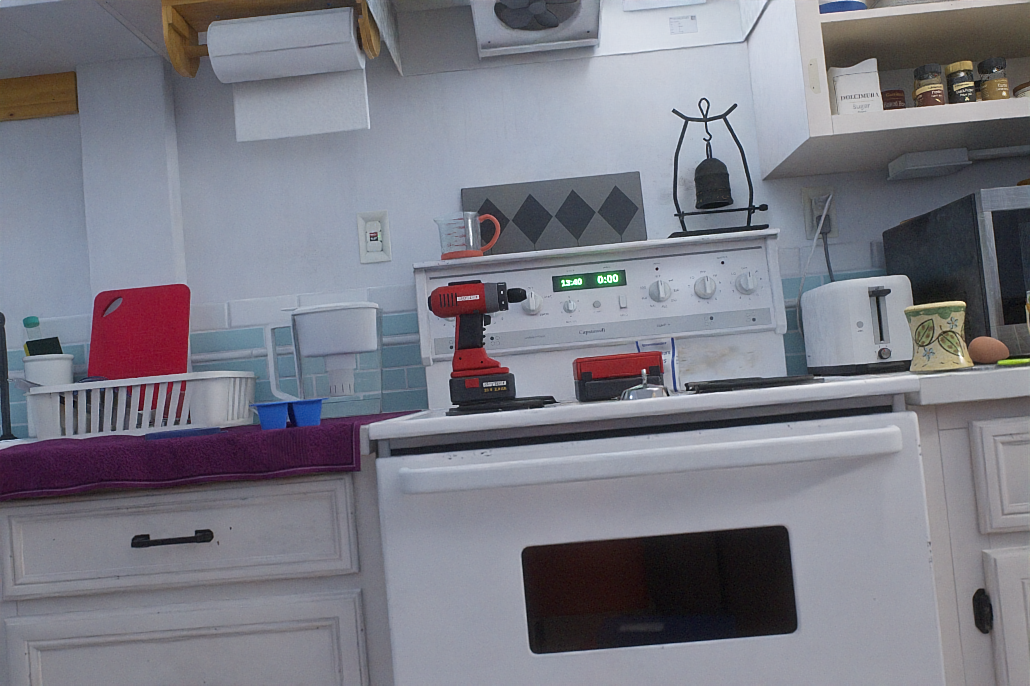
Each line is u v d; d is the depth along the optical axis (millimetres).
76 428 1659
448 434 1204
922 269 1582
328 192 1845
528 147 1833
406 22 1848
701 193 1735
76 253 1861
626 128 1827
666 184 1818
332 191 1845
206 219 1853
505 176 1832
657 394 1215
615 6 1833
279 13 1637
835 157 1660
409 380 1812
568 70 1837
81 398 1526
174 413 1526
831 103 1606
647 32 1828
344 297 1823
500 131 1837
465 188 1822
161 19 1659
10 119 1871
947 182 1796
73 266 1860
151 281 1801
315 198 1846
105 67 1824
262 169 1853
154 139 1813
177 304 1774
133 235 1806
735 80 1822
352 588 1215
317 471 1173
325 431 1176
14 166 1874
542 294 1748
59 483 1177
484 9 1665
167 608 1208
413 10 1845
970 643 1179
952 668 1179
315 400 1237
